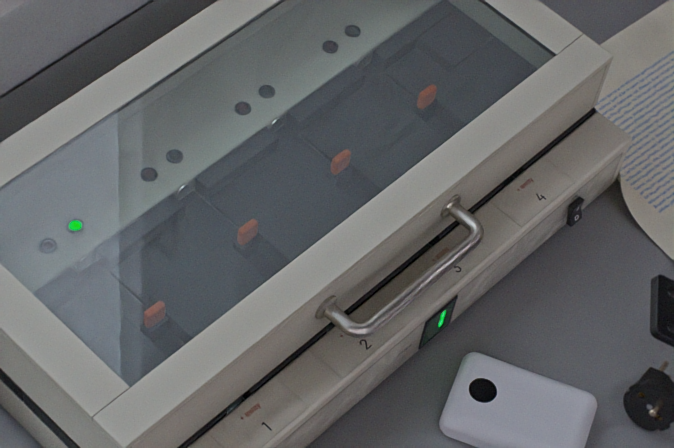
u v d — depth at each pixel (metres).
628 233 1.226
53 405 0.999
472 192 1.126
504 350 1.156
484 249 1.128
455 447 1.107
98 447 0.982
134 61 1.120
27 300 1.001
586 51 1.166
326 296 1.041
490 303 1.178
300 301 1.020
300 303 1.019
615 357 1.161
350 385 1.069
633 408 1.123
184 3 1.317
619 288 1.196
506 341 1.160
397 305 1.051
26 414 1.051
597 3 1.362
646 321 1.182
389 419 1.114
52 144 1.072
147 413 0.964
